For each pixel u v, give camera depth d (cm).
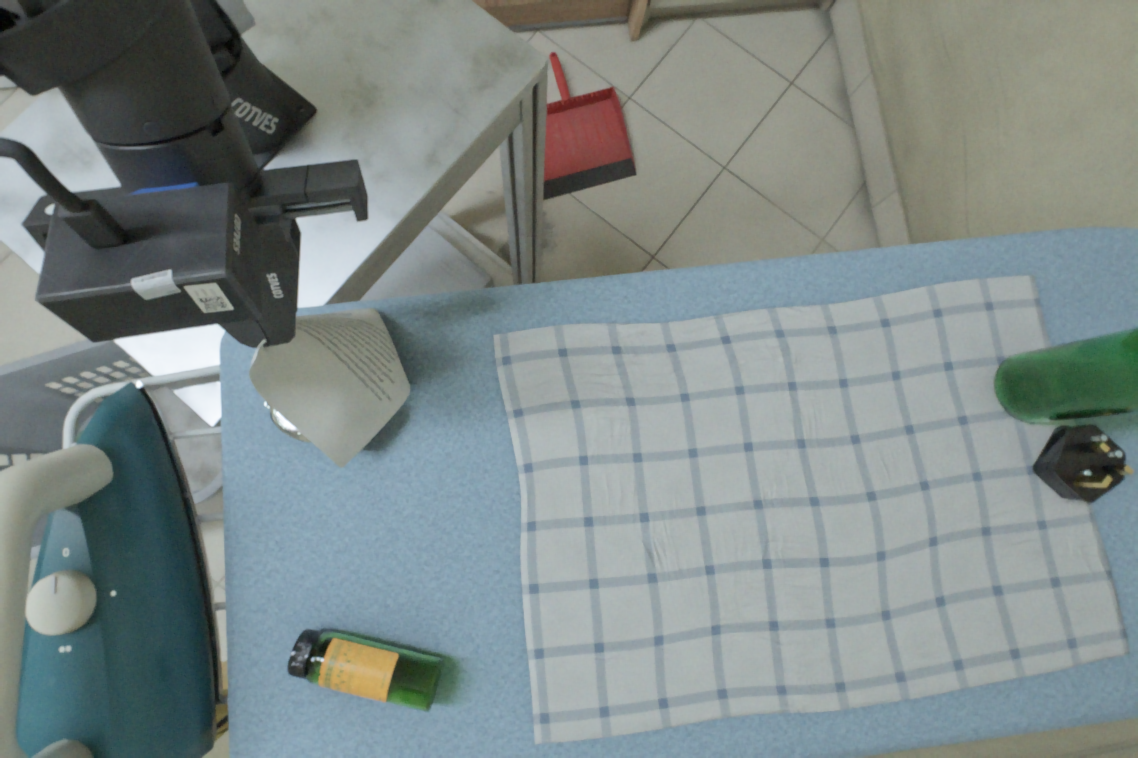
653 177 141.8
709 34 148.4
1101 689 41.8
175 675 38.0
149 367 47.7
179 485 43.7
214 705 41.2
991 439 44.4
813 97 146.3
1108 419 45.0
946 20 113.6
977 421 44.6
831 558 42.8
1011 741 45.6
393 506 42.7
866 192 142.5
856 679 41.4
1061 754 43.2
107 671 35.3
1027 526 43.5
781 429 44.2
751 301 45.8
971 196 112.1
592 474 43.3
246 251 22.9
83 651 35.4
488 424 43.8
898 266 46.6
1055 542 43.3
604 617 41.7
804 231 140.5
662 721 40.7
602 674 41.1
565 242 138.7
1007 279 46.5
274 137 49.7
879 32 133.3
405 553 42.2
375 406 40.7
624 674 41.1
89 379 116.8
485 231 138.6
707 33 148.5
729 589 42.2
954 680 41.6
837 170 143.3
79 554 36.2
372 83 52.2
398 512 42.6
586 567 42.2
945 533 43.2
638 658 41.3
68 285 20.2
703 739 40.7
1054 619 42.4
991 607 42.5
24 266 134.7
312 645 38.4
